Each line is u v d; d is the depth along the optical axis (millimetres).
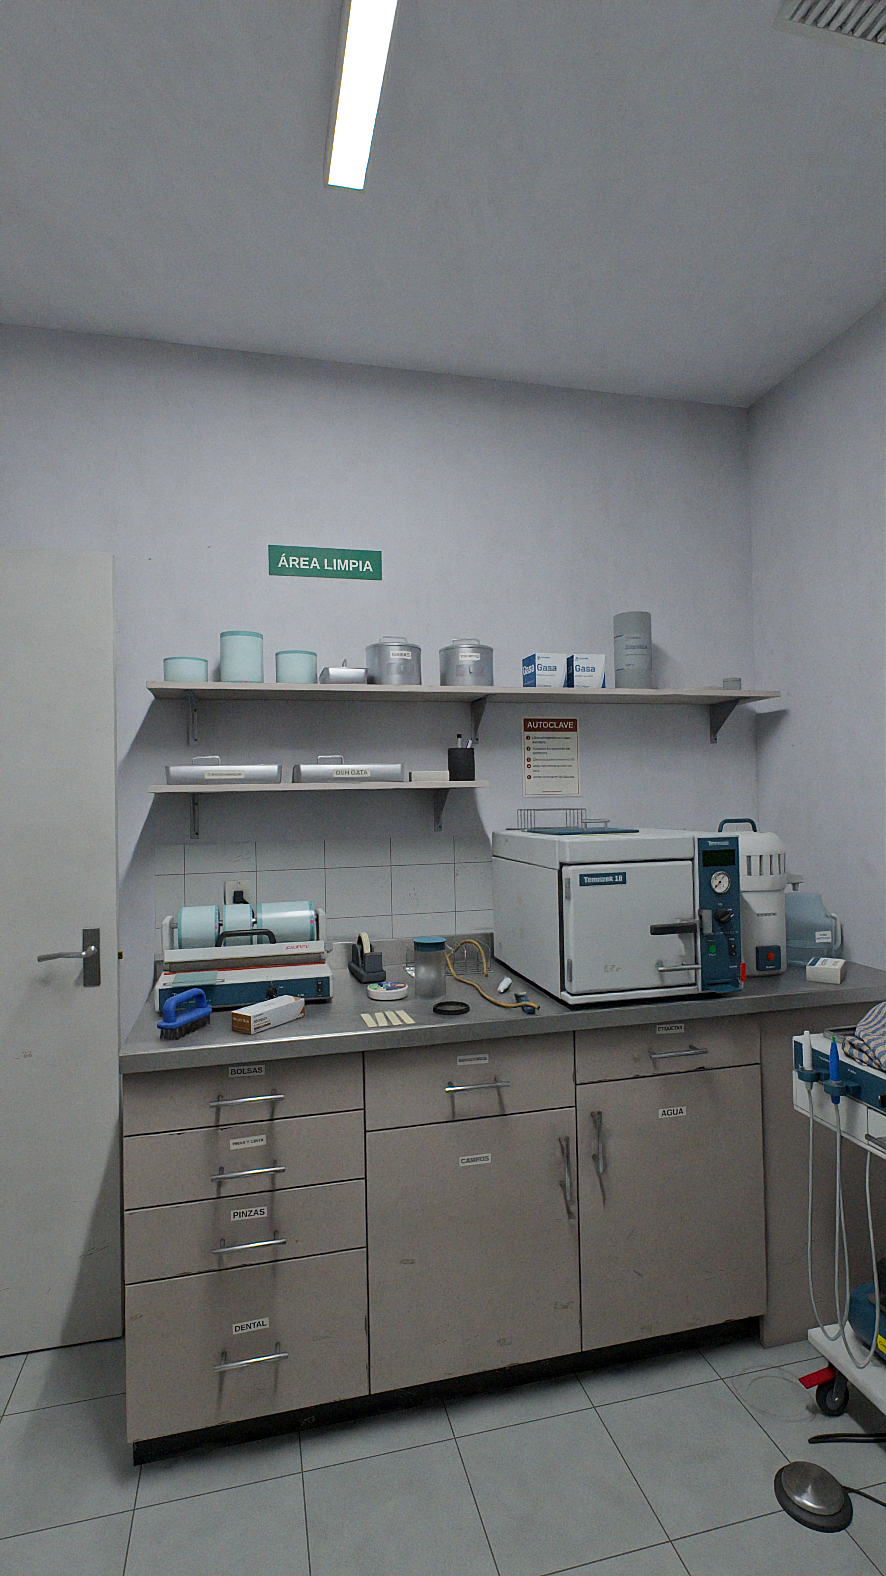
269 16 1317
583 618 2525
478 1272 1751
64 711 2030
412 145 1583
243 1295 1630
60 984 2013
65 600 2037
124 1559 1434
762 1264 1922
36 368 2154
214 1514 1521
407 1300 1712
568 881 1795
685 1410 1754
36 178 1647
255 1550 1446
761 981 2043
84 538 2173
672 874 1861
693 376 2480
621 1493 1548
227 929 2014
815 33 1352
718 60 1413
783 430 2511
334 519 2341
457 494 2434
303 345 2268
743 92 1479
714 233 1849
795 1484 1522
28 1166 1986
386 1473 1606
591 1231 1818
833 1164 2003
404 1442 1682
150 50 1373
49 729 2021
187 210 1744
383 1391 1695
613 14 1326
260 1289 1638
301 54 1386
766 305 2126
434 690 2174
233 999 1852
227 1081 1633
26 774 2007
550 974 1907
